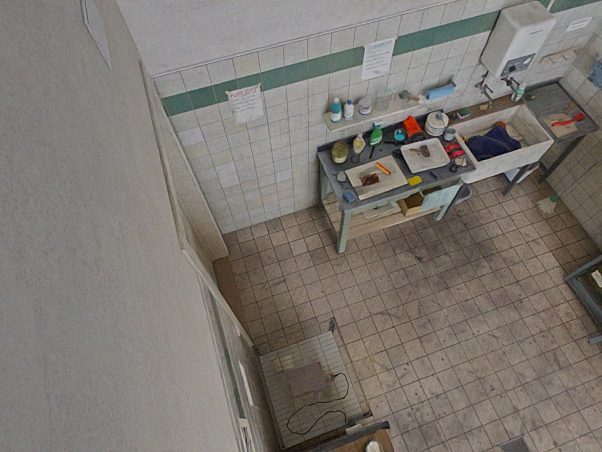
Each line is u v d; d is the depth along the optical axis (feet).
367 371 11.035
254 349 8.529
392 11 7.915
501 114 11.803
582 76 11.328
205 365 4.154
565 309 11.704
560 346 11.230
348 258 12.629
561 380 10.808
